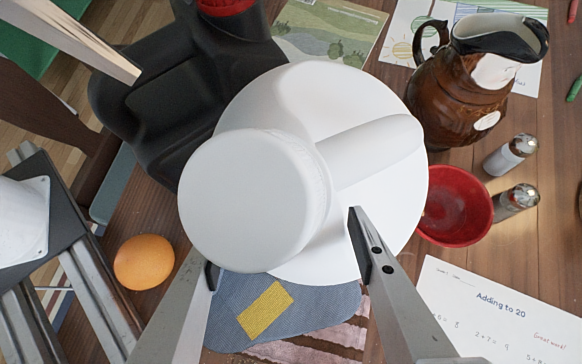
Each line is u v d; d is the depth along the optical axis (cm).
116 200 81.8
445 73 36.2
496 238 43.9
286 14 61.1
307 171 7.8
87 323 43.5
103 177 87.4
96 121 148.6
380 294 9.2
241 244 8.3
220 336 41.1
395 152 11.4
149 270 39.1
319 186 8.5
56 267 124.6
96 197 82.7
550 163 47.3
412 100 41.7
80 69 160.9
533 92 51.8
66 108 74.7
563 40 55.1
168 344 7.3
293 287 42.7
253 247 8.2
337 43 57.7
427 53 55.8
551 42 55.2
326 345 40.2
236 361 40.6
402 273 9.2
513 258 42.8
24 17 10.1
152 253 39.6
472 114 37.3
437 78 37.2
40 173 47.3
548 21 56.8
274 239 8.0
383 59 56.2
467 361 6.5
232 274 43.9
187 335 8.0
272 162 7.9
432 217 44.1
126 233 47.8
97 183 85.7
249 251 8.2
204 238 8.5
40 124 69.8
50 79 159.8
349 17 59.7
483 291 41.4
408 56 55.9
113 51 11.3
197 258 10.0
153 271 39.4
